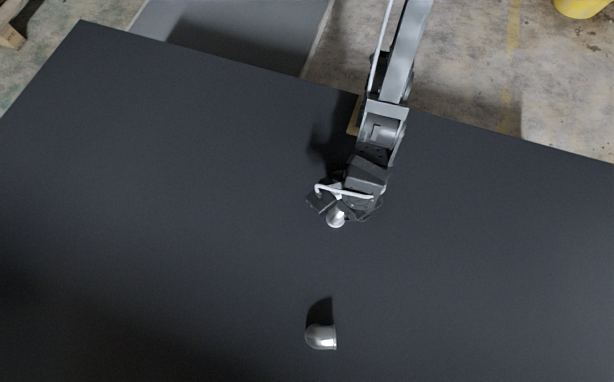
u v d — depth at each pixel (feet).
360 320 1.981
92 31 2.897
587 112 5.275
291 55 5.820
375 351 1.918
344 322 1.979
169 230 2.215
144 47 2.815
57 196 2.326
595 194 2.236
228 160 2.398
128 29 6.154
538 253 2.101
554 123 5.216
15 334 1.999
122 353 1.946
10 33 5.836
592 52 5.714
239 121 2.519
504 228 2.165
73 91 2.661
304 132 2.469
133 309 2.036
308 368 1.894
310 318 1.992
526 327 1.945
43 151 2.463
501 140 2.404
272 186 2.315
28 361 1.943
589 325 1.941
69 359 1.941
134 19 6.244
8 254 2.182
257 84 2.643
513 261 2.086
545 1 6.180
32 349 1.966
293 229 2.197
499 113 5.308
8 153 2.464
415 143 2.412
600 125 5.182
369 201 1.566
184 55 2.772
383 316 1.986
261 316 2.003
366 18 6.132
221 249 2.160
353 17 6.149
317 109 2.541
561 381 1.840
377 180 1.491
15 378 1.912
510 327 1.947
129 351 1.949
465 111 5.337
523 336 1.928
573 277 2.042
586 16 5.919
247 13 6.226
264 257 2.134
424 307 1.999
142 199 2.302
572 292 2.010
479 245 2.128
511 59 5.701
